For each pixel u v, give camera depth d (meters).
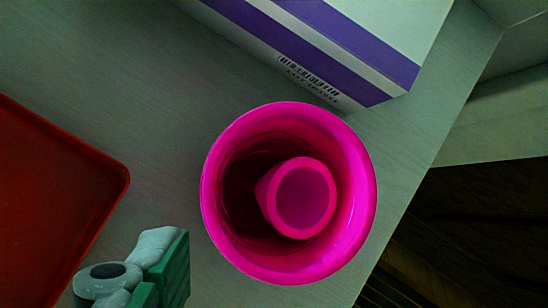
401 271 1.341
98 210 0.303
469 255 1.088
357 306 1.299
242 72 0.336
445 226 1.011
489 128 0.545
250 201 0.327
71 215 0.300
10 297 0.288
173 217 0.317
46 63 0.305
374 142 0.357
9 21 0.301
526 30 0.414
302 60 0.306
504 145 0.559
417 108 0.368
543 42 0.415
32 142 0.297
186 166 0.321
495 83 0.481
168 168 0.318
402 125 0.363
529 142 0.525
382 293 1.319
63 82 0.306
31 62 0.303
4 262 0.288
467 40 0.383
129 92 0.316
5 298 0.287
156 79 0.321
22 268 0.291
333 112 0.350
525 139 0.524
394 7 0.278
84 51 0.311
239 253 0.233
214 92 0.330
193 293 0.316
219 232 0.231
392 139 0.360
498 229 0.861
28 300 0.290
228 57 0.334
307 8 0.264
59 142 0.299
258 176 0.330
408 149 0.363
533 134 0.508
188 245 0.146
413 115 0.366
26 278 0.291
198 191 0.322
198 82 0.328
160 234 0.139
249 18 0.290
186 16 0.329
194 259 0.318
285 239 0.286
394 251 1.340
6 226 0.290
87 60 0.311
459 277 1.303
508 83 0.461
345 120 0.352
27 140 0.297
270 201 0.254
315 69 0.308
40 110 0.302
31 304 0.290
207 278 0.319
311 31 0.267
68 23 0.310
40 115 0.301
